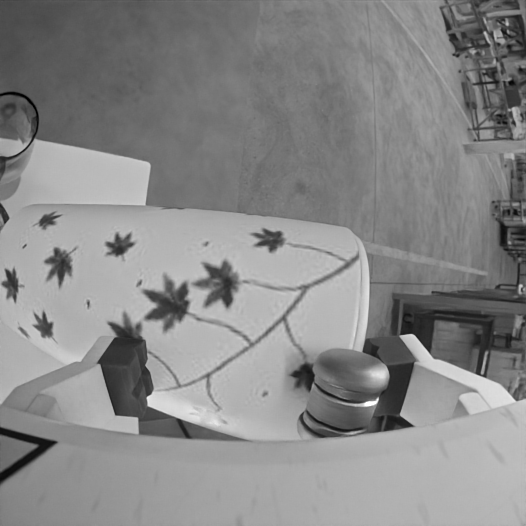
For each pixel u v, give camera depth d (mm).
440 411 72
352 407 68
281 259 98
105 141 1091
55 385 64
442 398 71
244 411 92
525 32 7412
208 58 1372
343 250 103
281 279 94
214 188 1450
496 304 2083
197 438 1418
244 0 1486
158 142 1246
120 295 93
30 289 97
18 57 790
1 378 326
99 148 1078
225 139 1476
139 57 1137
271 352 88
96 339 94
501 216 6886
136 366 82
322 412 71
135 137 1175
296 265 97
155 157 1243
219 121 1445
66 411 66
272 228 109
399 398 83
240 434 102
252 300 92
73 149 394
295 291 93
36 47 830
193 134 1356
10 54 764
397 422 2655
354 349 89
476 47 4688
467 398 61
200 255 98
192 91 1332
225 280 94
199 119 1371
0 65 748
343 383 68
